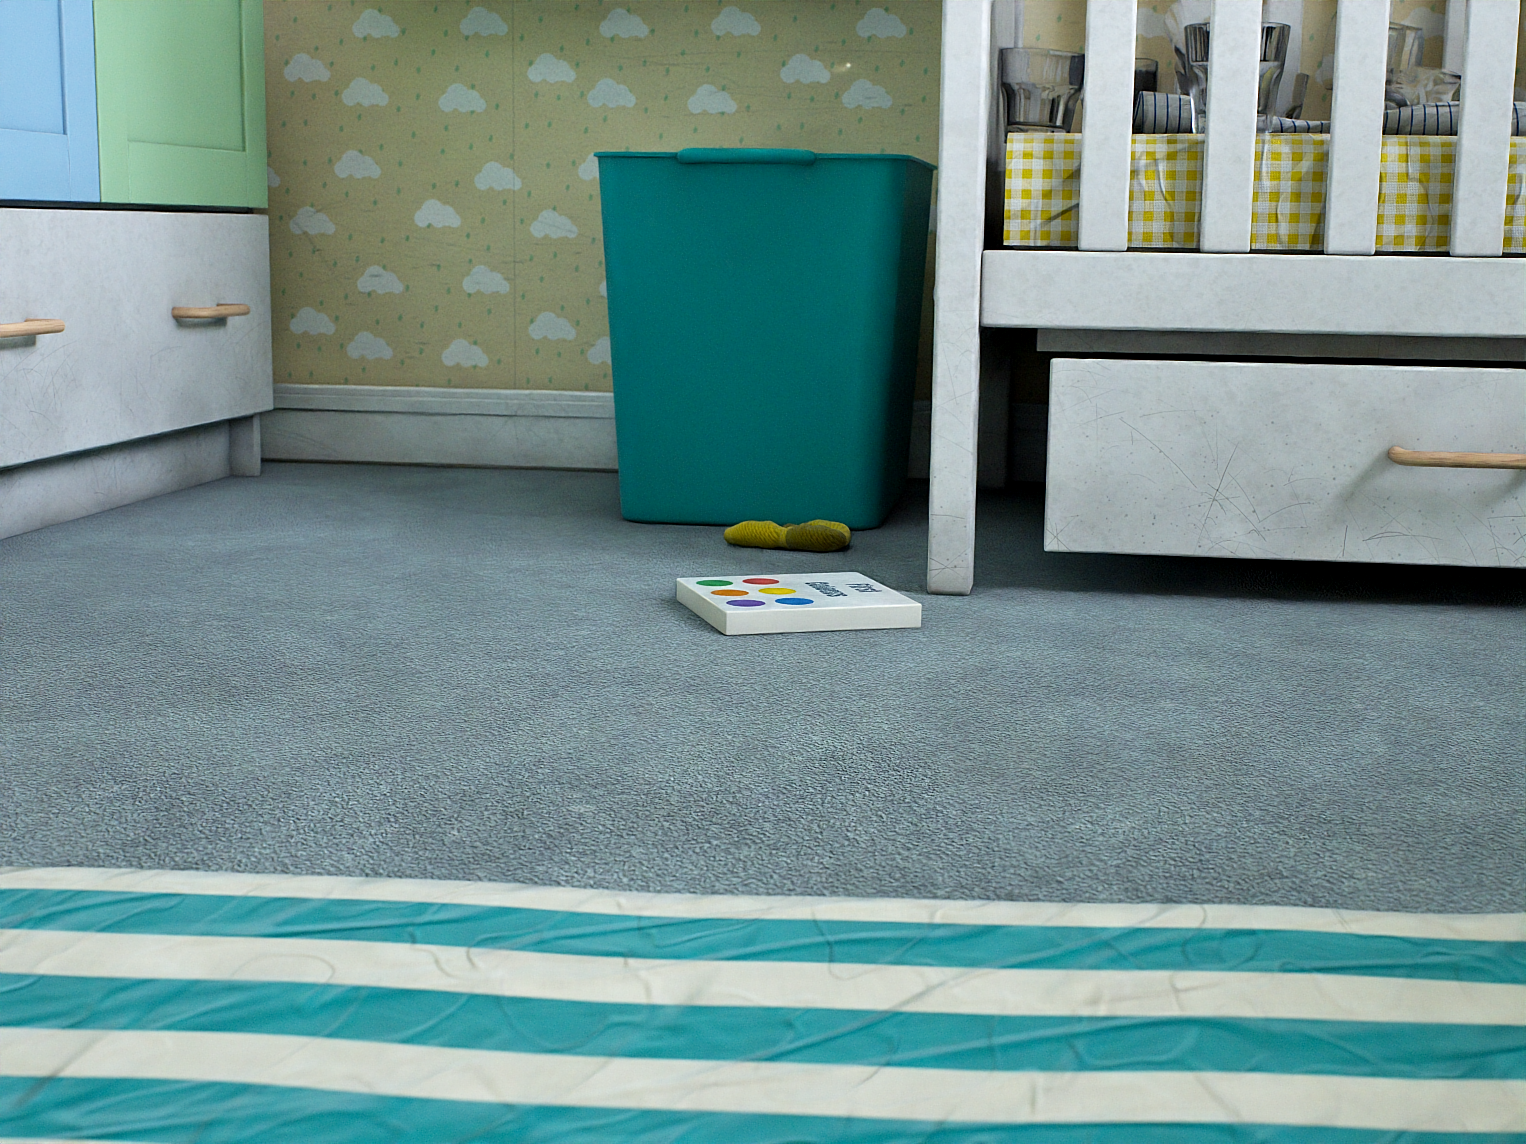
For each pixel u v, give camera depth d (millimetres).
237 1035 732
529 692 1310
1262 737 1219
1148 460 1649
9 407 1815
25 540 1903
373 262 2514
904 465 2275
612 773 1119
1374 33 1575
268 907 856
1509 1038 737
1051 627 1551
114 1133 652
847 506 2026
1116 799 1081
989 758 1162
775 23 2396
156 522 2028
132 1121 661
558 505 2193
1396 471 1621
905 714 1265
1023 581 1755
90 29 1934
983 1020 753
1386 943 831
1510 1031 743
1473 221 1586
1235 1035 744
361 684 1326
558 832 1008
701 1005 763
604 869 951
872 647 1467
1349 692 1343
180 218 2139
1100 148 1619
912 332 2214
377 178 2497
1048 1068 713
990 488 2377
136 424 2059
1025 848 993
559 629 1517
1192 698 1320
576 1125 663
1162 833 1021
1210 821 1043
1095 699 1313
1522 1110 679
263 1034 733
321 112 2495
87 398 1956
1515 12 1558
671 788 1090
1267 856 985
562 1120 666
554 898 873
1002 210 2183
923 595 1680
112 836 991
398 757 1146
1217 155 1607
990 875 950
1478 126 1574
